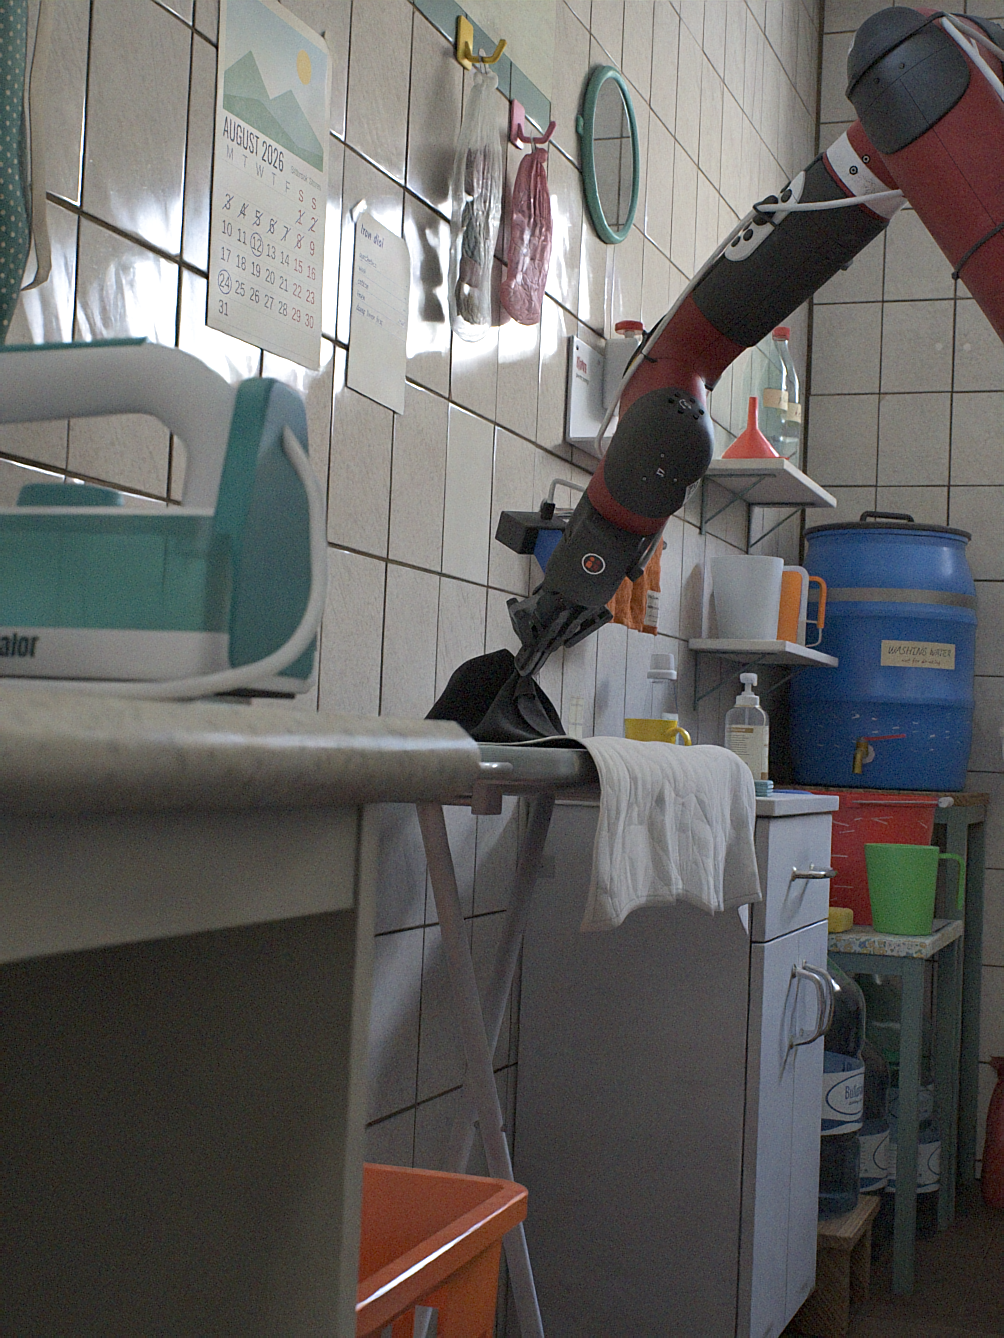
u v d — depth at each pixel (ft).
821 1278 9.394
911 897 10.584
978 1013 13.000
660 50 9.950
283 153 5.911
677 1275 7.915
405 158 6.836
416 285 6.951
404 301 6.836
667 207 10.163
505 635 7.945
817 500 11.908
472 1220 3.535
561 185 8.484
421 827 5.308
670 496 5.837
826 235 5.731
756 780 8.508
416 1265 3.214
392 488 6.796
